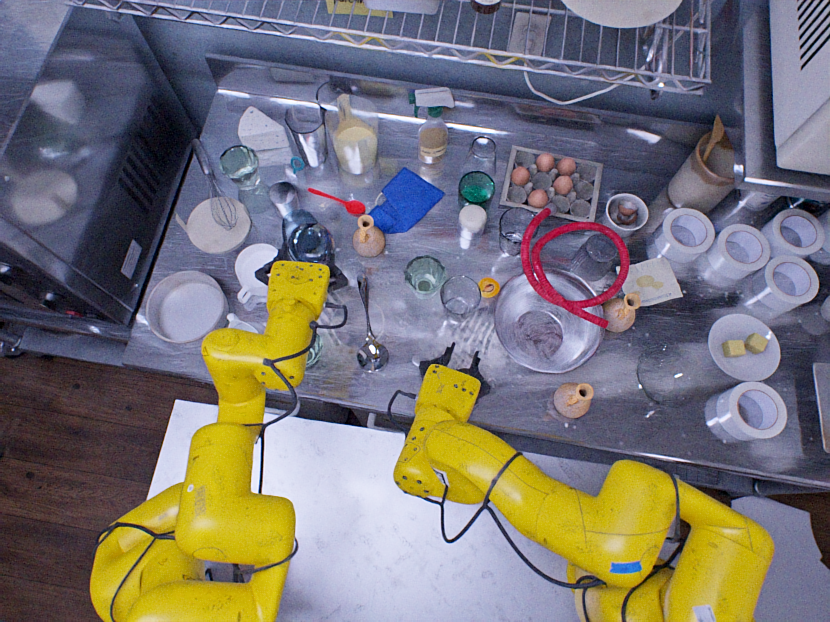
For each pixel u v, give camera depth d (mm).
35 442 2038
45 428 2054
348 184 1358
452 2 1145
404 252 1300
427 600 1159
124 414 2072
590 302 1137
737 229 1269
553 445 1807
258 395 910
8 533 1938
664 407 1186
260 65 1351
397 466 883
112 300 1310
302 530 1202
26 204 1003
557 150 1392
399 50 805
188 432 1268
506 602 1159
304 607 1154
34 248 1039
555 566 1181
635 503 650
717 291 1272
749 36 923
